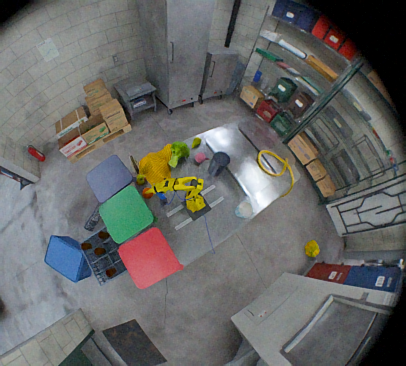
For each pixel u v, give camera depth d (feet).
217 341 4.187
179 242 2.505
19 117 3.926
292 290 3.531
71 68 3.738
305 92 3.839
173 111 7.070
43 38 1.858
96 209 5.256
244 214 2.553
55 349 2.311
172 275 5.013
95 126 5.883
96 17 2.184
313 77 2.962
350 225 4.033
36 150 5.808
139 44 4.174
